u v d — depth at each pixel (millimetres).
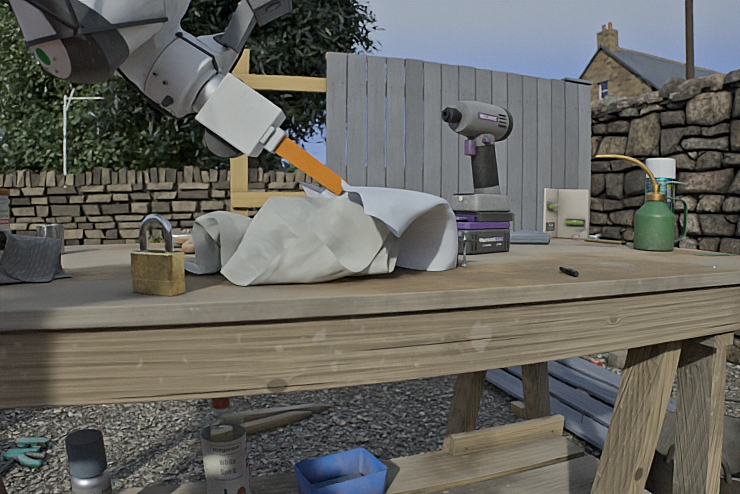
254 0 496
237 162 2895
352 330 441
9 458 1477
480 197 782
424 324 462
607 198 3598
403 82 3092
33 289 433
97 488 739
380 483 931
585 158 3593
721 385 702
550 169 3503
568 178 3561
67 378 370
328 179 567
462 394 1164
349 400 2194
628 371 706
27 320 347
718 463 727
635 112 3177
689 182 2790
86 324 362
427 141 3188
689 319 580
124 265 625
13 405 358
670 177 926
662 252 854
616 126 3375
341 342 439
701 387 713
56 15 338
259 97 514
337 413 2048
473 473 1037
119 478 1445
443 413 2033
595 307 525
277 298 410
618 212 3422
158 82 497
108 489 760
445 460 1099
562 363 2523
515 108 3360
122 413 1939
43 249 500
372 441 1795
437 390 2314
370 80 3025
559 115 3480
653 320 558
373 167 3098
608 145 3450
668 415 1297
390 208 452
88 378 375
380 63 3031
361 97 3021
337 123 2995
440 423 1935
